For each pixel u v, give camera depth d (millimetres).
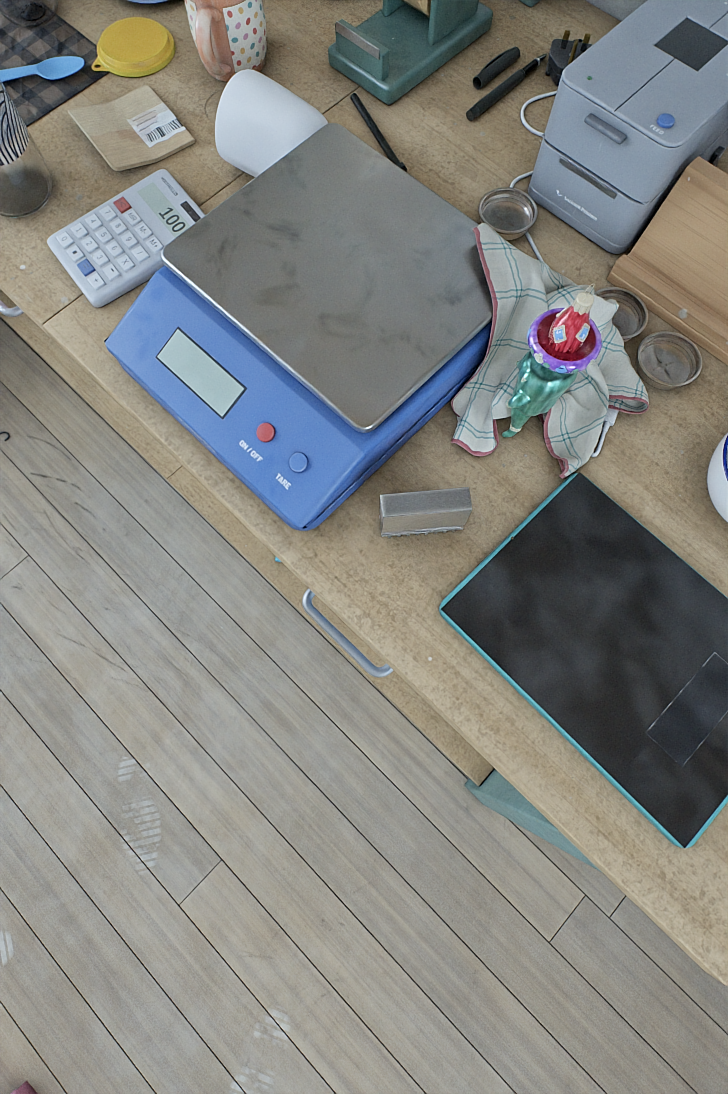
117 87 693
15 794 1302
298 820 1284
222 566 1454
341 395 473
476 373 532
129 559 1461
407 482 542
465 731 478
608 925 1222
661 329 590
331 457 486
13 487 1519
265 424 498
